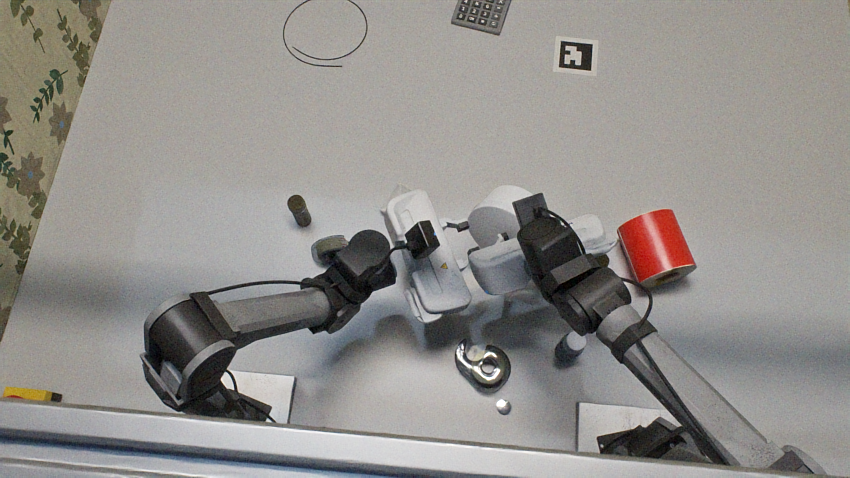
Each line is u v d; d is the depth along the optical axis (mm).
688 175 1255
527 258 863
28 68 1172
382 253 936
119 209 1245
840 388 1111
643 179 1254
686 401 709
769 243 1205
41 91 1213
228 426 144
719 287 1176
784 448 678
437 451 142
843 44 1357
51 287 1192
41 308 1178
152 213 1242
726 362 1129
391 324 1160
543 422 1097
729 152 1272
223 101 1327
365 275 937
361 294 955
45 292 1189
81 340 1157
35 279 1198
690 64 1344
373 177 1262
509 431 1093
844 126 1289
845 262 1190
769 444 667
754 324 1152
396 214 1032
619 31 1375
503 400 1106
